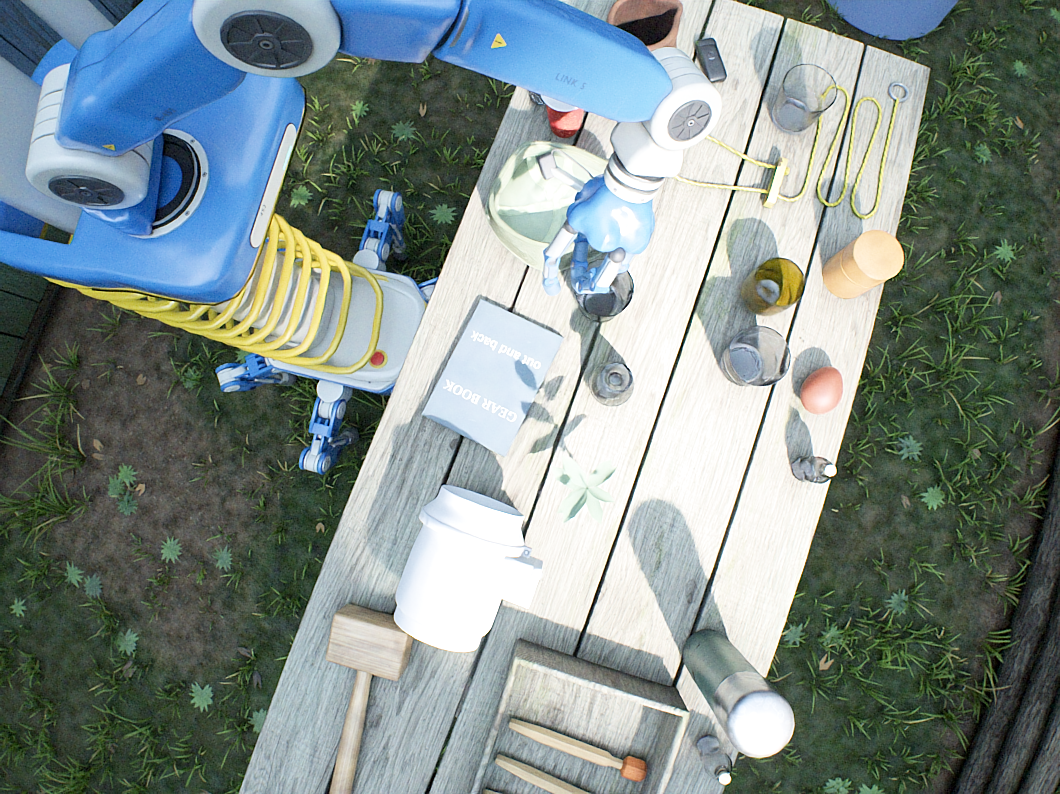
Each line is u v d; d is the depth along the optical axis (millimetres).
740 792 1484
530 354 951
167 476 1718
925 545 1560
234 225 660
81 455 1739
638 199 607
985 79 1774
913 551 1559
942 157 1738
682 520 908
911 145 985
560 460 934
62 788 1546
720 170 998
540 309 976
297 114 720
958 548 1551
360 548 930
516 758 856
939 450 1599
